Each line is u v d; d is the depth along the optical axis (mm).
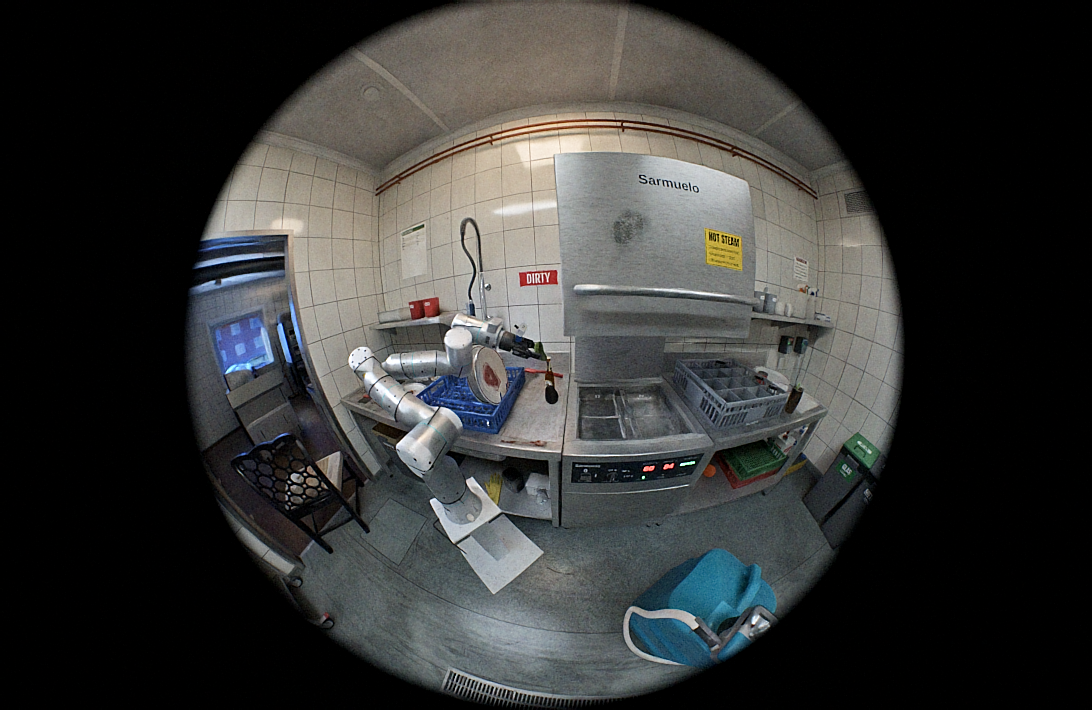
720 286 390
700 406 736
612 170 347
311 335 730
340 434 896
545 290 1160
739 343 1016
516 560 723
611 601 442
